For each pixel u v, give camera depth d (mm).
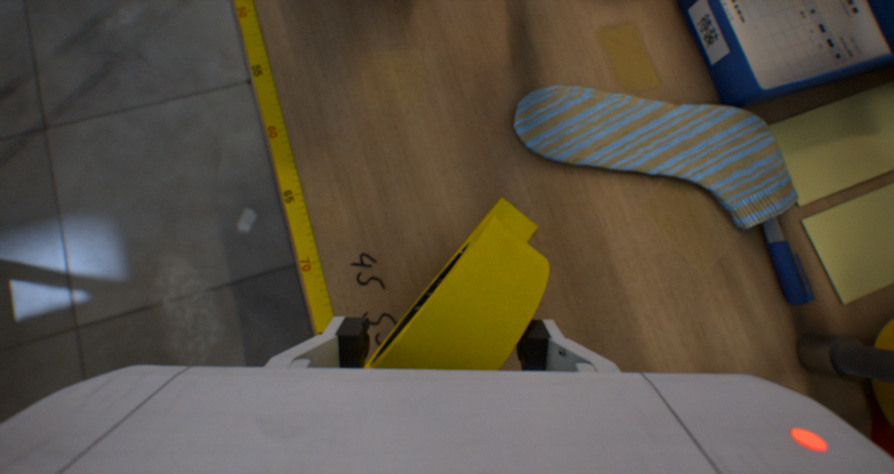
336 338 132
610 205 259
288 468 69
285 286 999
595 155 258
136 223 998
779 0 289
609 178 263
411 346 124
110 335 948
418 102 262
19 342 930
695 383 95
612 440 77
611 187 262
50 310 947
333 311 234
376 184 249
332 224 243
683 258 257
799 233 266
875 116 286
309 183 246
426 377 96
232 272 995
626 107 266
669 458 73
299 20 265
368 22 269
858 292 261
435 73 266
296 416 82
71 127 1027
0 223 973
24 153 1007
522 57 273
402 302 238
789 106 283
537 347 134
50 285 957
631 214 259
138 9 1099
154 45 1084
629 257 254
